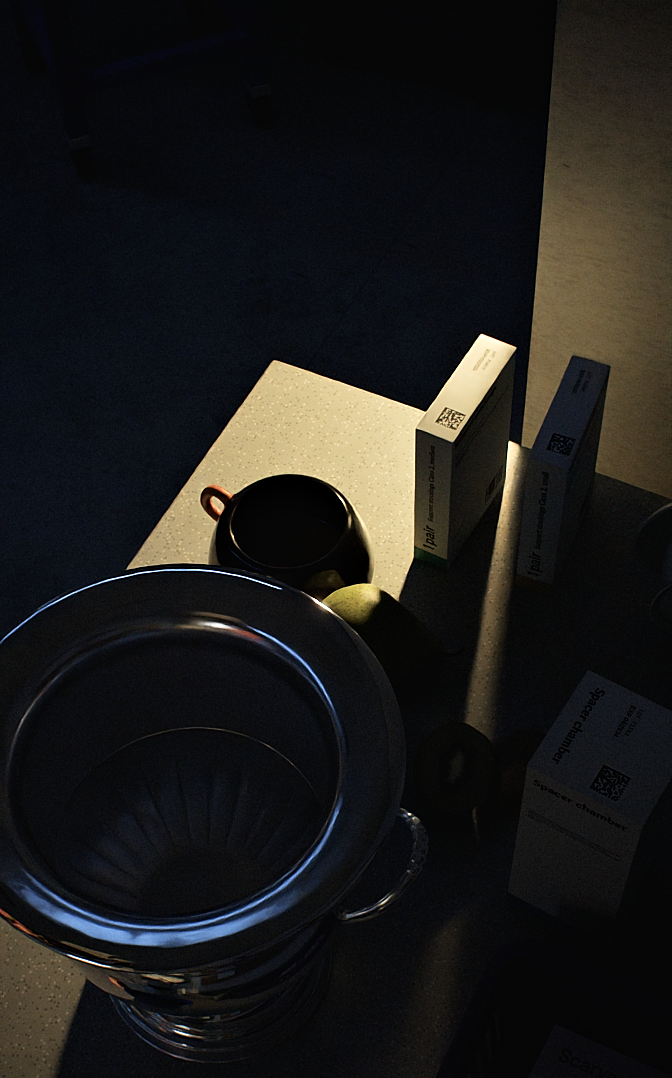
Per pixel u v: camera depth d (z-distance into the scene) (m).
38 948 0.995
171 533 1.189
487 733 1.079
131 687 0.864
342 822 0.758
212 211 2.770
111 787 0.936
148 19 3.136
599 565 1.158
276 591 0.834
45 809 0.845
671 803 0.920
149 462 2.434
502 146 2.853
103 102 2.974
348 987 0.974
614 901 0.923
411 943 0.990
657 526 1.102
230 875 0.941
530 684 1.100
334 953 0.988
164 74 3.019
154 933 0.726
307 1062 0.945
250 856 0.947
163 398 2.511
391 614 1.053
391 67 3.006
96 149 2.888
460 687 1.101
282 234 2.728
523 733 1.044
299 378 1.276
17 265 2.709
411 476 1.213
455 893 1.009
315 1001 0.963
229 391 2.514
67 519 2.374
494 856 1.024
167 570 0.845
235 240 2.723
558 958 0.902
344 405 1.258
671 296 1.177
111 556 2.331
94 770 0.921
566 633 1.124
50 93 3.000
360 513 1.194
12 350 2.587
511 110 2.916
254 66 2.800
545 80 2.970
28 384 2.541
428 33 2.818
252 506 1.155
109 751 0.895
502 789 1.031
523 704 1.091
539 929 0.992
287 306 2.622
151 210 2.779
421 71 2.996
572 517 1.122
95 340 2.593
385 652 1.045
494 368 1.083
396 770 0.770
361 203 2.769
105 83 2.705
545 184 1.153
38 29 2.786
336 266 2.675
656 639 1.118
